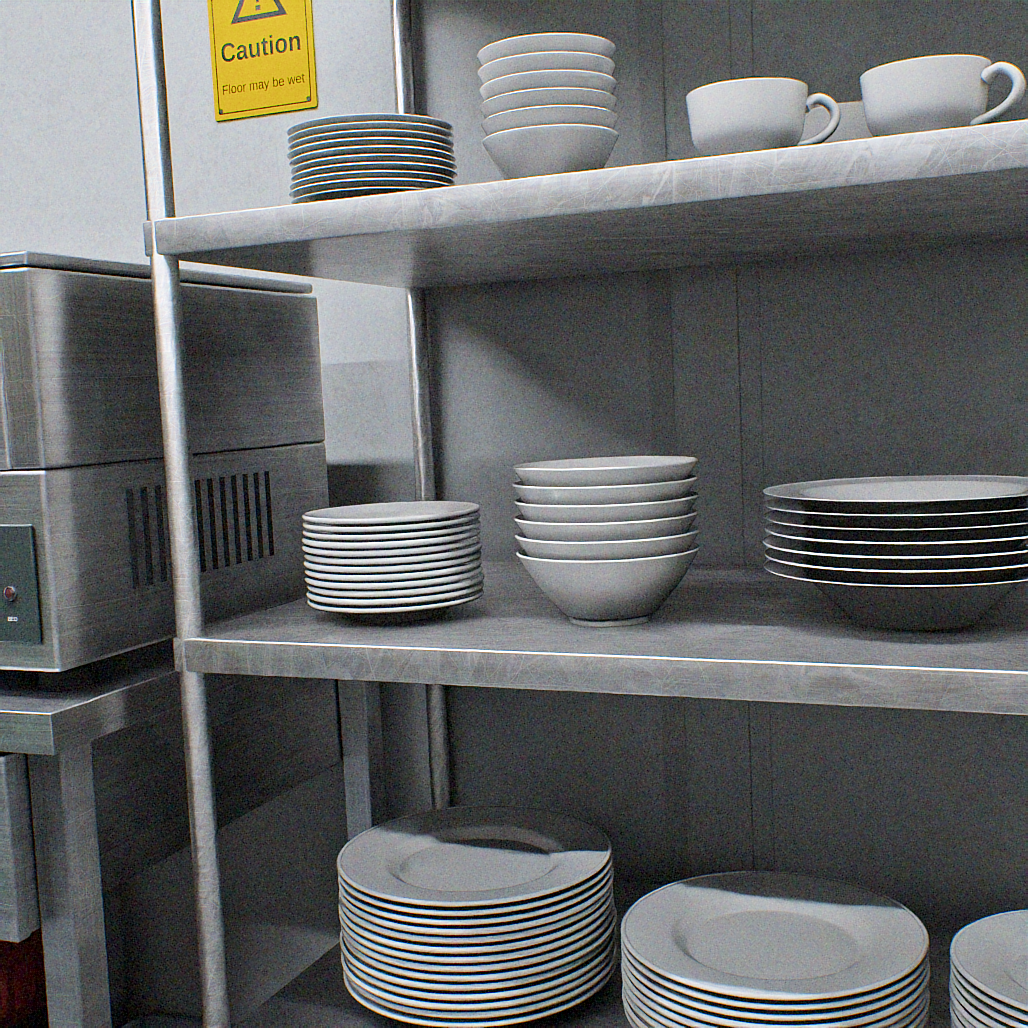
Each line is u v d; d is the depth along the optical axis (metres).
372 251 1.136
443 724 1.581
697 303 1.430
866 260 1.356
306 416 1.435
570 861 1.239
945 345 1.335
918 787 1.393
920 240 1.256
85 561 1.108
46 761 1.088
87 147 1.724
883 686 0.900
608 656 0.976
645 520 1.043
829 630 1.033
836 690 0.912
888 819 1.409
